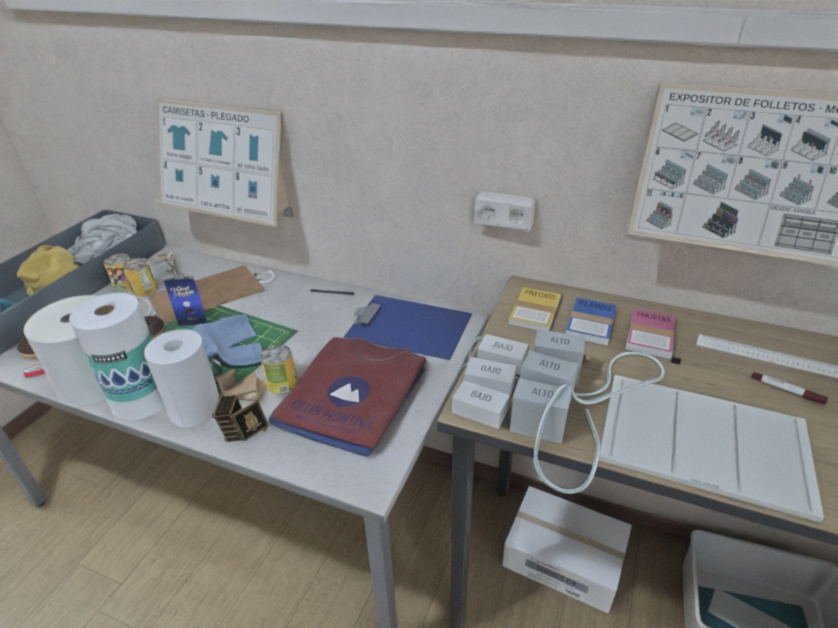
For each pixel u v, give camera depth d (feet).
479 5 4.026
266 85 5.175
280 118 5.263
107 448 7.549
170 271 6.419
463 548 4.700
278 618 5.702
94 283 6.040
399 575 6.038
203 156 5.652
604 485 6.352
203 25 5.082
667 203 4.094
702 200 4.009
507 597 5.823
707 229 4.041
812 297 4.377
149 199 6.601
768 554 5.627
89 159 6.614
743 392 3.975
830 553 5.673
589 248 4.854
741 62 3.726
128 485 7.057
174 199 5.910
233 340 5.342
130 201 6.745
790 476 3.349
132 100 5.876
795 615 5.588
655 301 4.892
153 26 5.286
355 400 4.528
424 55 4.484
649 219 4.162
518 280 5.203
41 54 6.002
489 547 6.277
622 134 4.249
